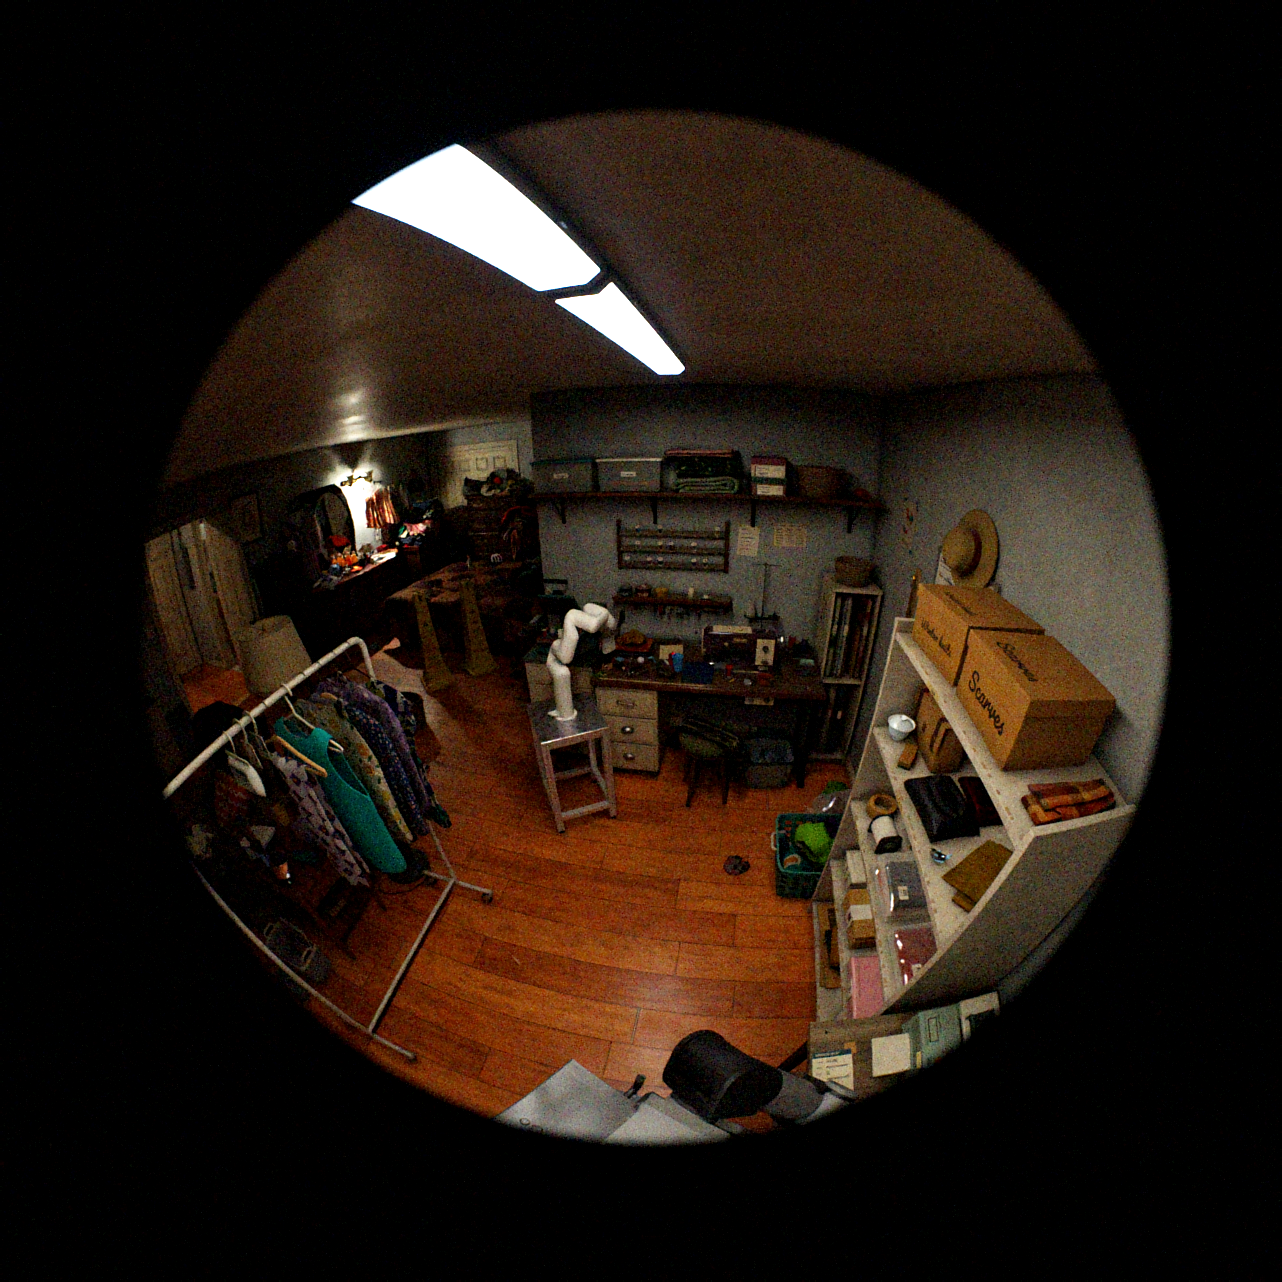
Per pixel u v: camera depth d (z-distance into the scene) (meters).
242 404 0.927
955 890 0.812
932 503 1.787
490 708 3.729
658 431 2.647
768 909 2.001
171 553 3.592
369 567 5.028
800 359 1.465
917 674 1.350
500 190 0.273
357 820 1.222
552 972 1.684
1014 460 1.091
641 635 2.950
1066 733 0.640
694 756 2.550
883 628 2.477
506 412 4.234
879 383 1.814
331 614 4.548
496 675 4.244
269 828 1.544
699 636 3.161
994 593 1.132
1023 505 1.070
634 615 3.178
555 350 1.321
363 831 1.242
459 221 0.304
